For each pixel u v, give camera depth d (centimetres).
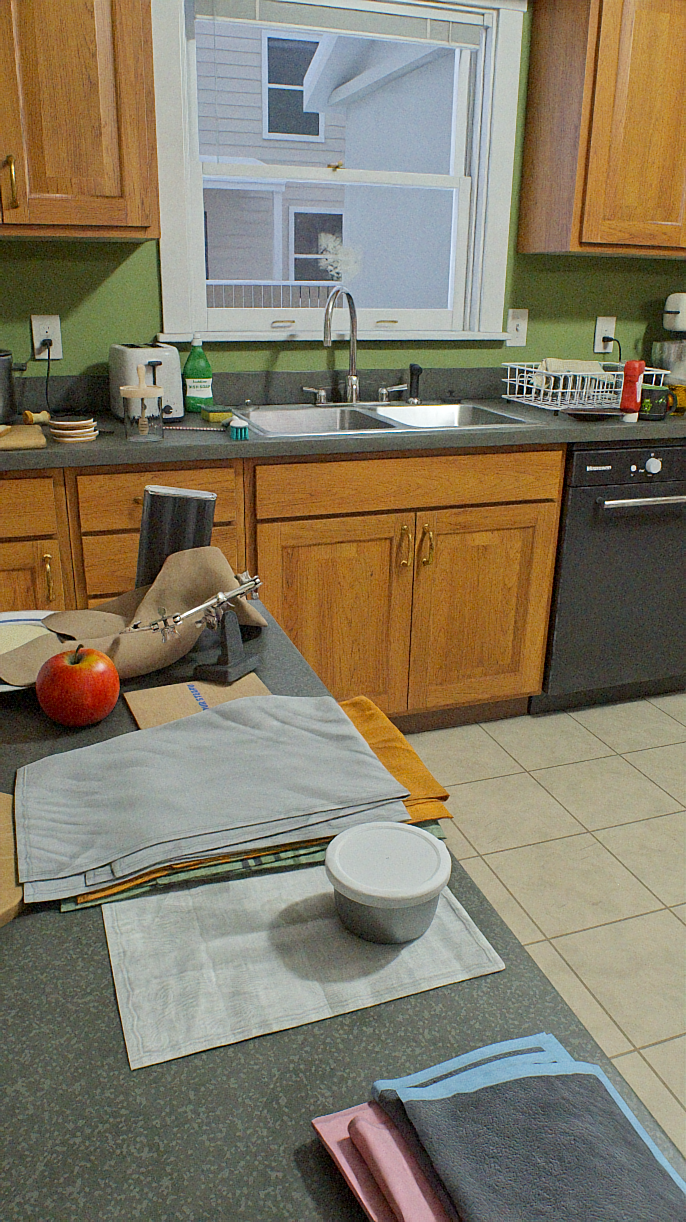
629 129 244.6
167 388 228.5
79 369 249.6
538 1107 38.9
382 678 247.0
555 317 293.0
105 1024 45.3
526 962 50.1
